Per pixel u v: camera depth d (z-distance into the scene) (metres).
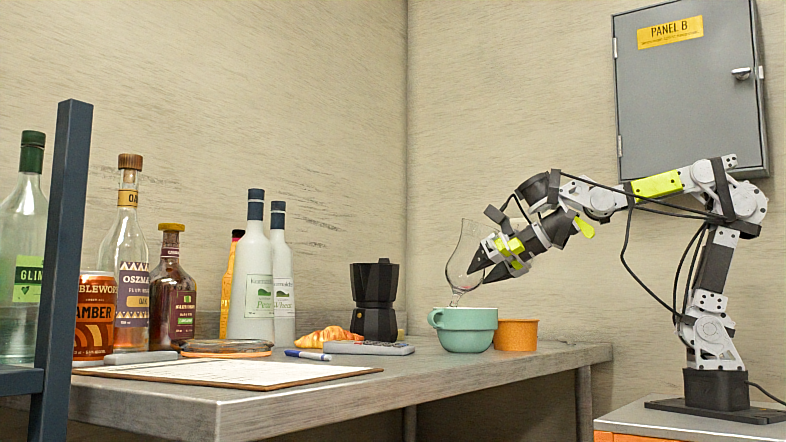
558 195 1.186
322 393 0.634
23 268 0.846
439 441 1.752
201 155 1.282
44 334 0.589
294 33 1.548
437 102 1.901
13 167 0.978
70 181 0.612
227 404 0.534
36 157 0.895
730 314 1.394
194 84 1.281
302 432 1.464
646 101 1.457
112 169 1.116
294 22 1.551
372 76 1.815
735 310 1.389
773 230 1.368
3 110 0.972
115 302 0.837
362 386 0.690
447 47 1.906
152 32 1.208
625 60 1.497
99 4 1.120
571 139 1.650
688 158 1.391
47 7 1.042
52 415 0.581
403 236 1.887
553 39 1.715
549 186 1.192
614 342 1.524
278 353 1.072
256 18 1.443
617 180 1.570
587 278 1.580
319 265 1.559
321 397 0.633
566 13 1.704
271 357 0.986
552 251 1.640
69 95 1.061
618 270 1.541
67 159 0.611
